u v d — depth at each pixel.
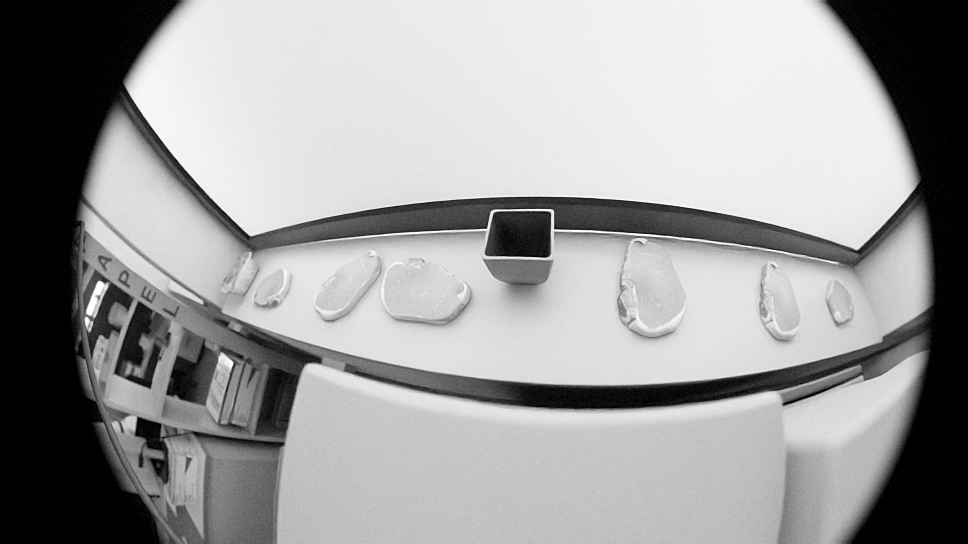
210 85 0.118
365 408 0.079
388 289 0.362
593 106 0.225
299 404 0.081
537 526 0.052
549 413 0.075
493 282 0.364
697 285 0.310
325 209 0.425
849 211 0.150
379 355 0.324
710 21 0.088
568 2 0.123
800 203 0.214
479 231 0.425
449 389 0.893
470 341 0.320
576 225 0.385
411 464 0.067
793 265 0.286
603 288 0.334
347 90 0.212
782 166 0.185
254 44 0.105
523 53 0.181
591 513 0.052
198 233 0.354
